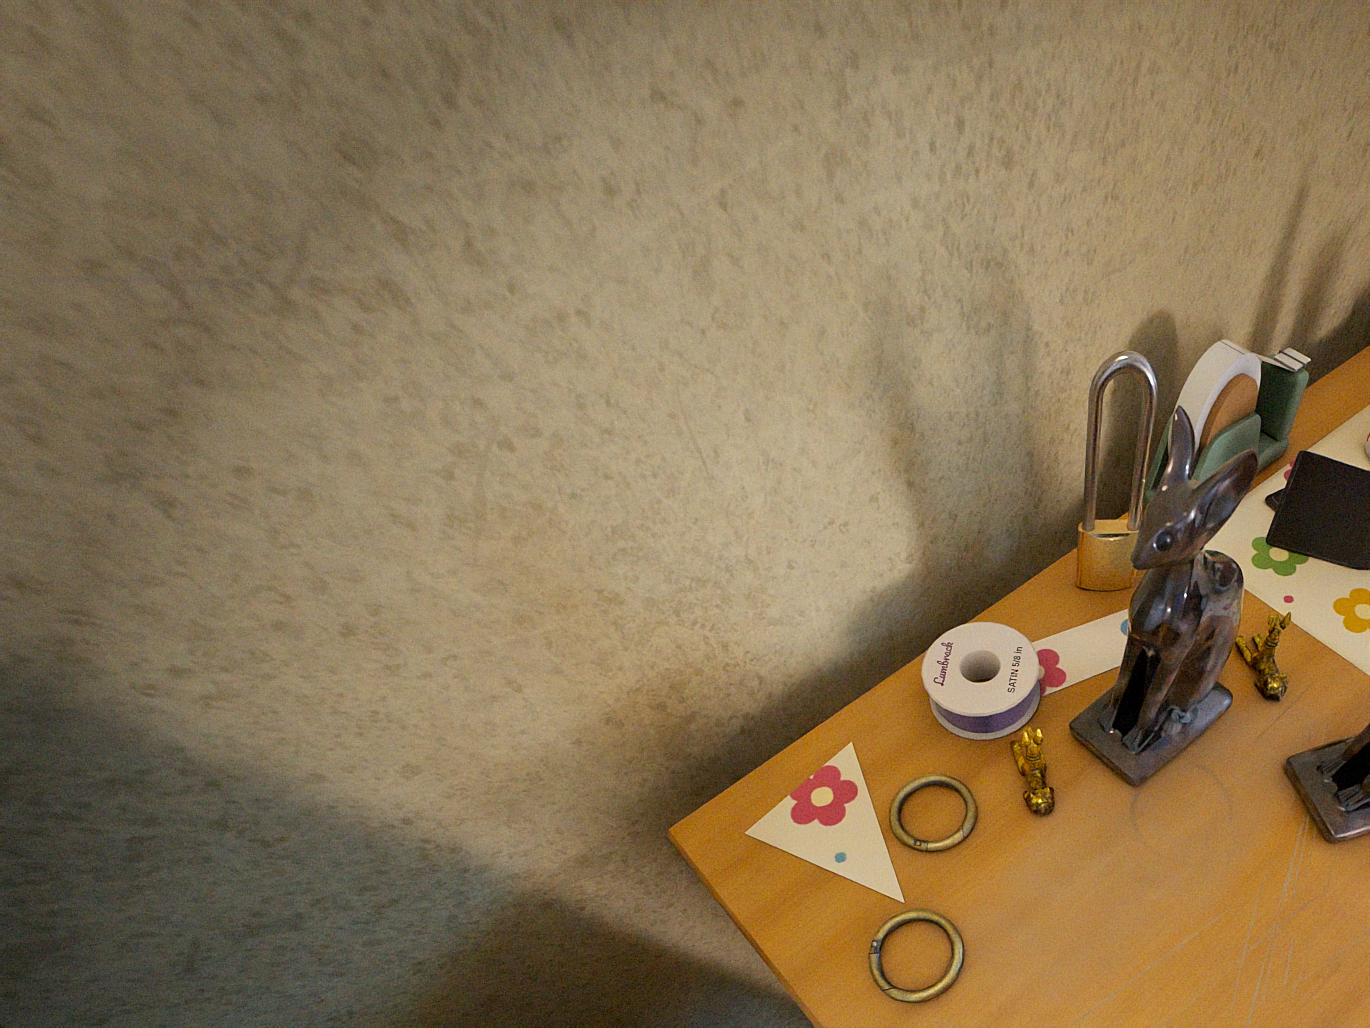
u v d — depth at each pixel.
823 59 0.183
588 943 0.373
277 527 0.173
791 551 0.286
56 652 0.162
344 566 0.188
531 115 0.155
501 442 0.192
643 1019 0.471
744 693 0.324
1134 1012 0.271
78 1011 0.219
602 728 0.282
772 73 0.178
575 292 0.181
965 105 0.214
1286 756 0.319
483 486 0.197
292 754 0.211
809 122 0.190
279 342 0.152
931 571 0.355
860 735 0.327
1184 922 0.286
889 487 0.298
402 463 0.181
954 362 0.277
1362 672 0.339
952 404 0.290
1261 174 0.321
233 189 0.135
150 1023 0.238
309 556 0.181
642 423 0.214
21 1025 0.211
